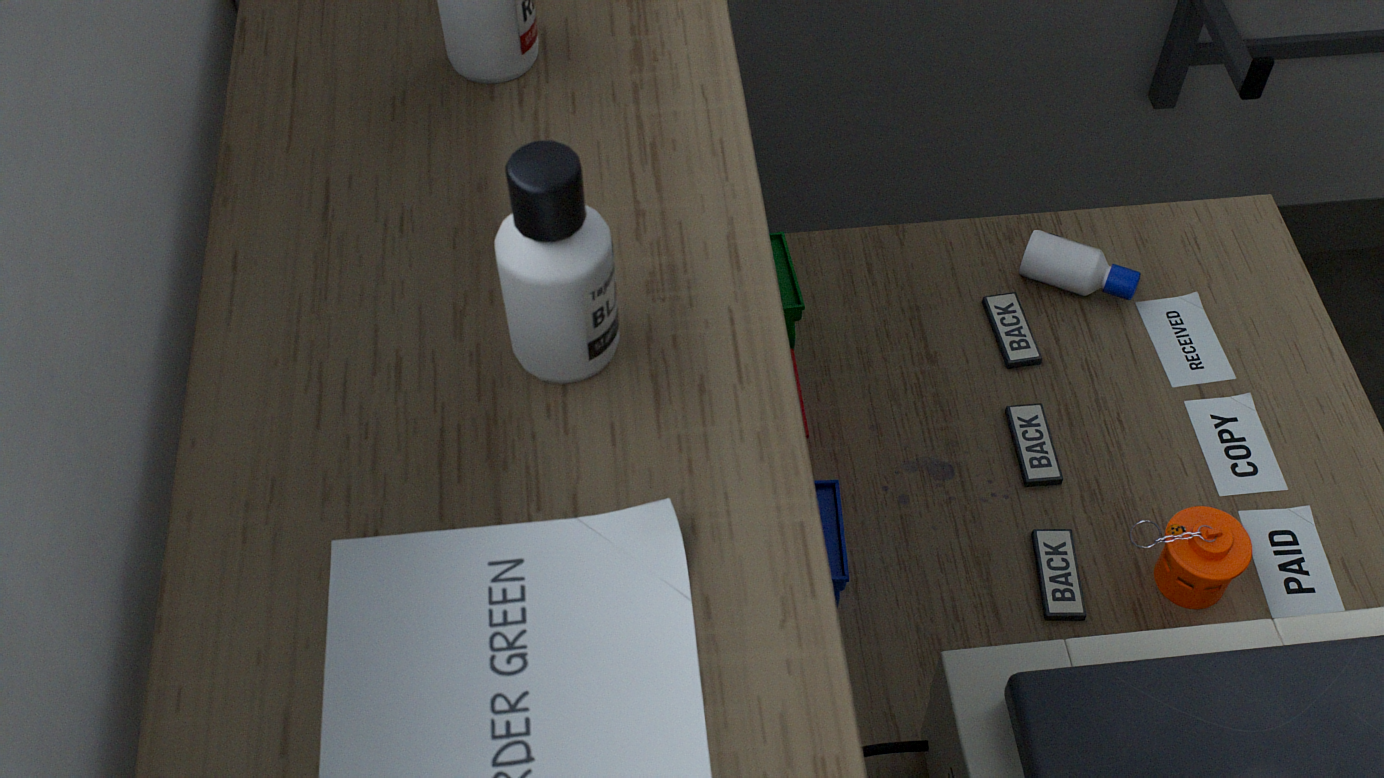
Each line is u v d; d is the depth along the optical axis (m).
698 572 0.402
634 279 0.467
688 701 0.379
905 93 1.860
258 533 0.411
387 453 0.427
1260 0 1.796
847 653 0.842
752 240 0.477
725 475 0.422
